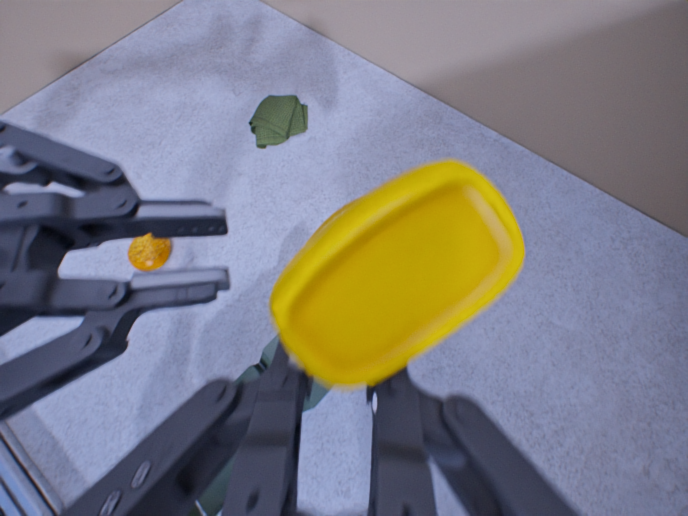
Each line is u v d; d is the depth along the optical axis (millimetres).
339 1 593
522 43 446
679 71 362
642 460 387
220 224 135
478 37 478
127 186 126
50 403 408
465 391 416
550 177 547
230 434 80
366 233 61
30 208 102
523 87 492
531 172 551
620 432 398
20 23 542
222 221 132
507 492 58
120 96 616
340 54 665
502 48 468
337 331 66
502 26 446
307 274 62
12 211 100
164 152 564
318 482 377
